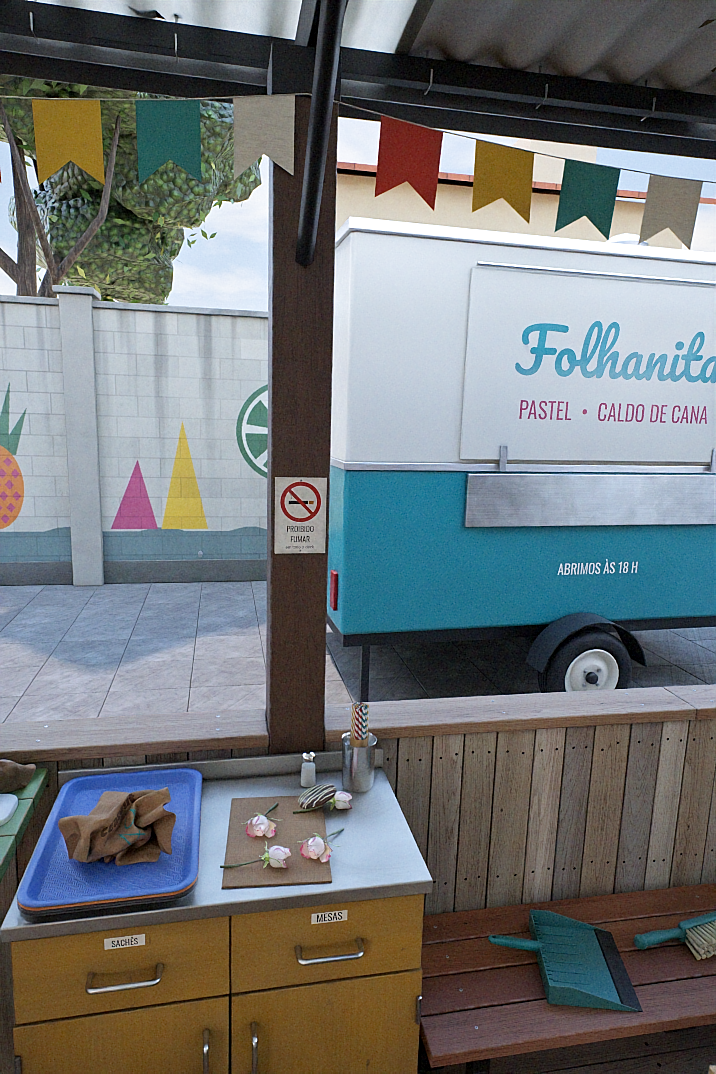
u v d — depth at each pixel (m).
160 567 6.974
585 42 1.762
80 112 1.345
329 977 1.332
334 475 3.867
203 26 1.704
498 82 1.854
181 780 1.603
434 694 4.414
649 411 3.955
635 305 3.806
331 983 1.336
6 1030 1.714
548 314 3.691
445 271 3.535
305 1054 1.355
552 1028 1.524
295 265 1.491
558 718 1.832
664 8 1.655
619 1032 1.537
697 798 1.996
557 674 3.943
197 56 1.723
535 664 3.982
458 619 3.937
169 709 4.081
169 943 1.252
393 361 3.557
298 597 1.636
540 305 3.670
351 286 3.442
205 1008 1.292
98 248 8.821
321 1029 1.351
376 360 3.535
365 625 3.802
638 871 2.005
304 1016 1.338
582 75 1.915
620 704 1.923
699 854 2.037
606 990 1.624
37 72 1.847
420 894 1.337
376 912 1.325
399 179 1.507
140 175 1.395
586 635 3.963
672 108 1.958
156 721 1.731
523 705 1.895
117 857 1.304
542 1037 1.502
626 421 3.930
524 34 1.734
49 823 1.399
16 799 1.438
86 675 4.559
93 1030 1.255
